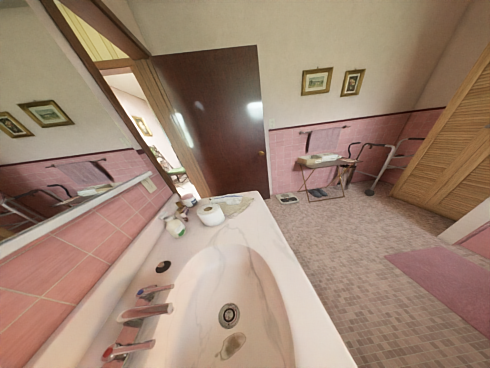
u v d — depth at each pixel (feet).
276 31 3.633
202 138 4.686
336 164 5.030
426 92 4.934
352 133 5.669
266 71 4.118
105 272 1.211
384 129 5.732
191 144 4.765
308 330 0.884
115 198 1.504
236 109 4.271
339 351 0.789
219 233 1.852
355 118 5.284
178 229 1.800
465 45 3.969
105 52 3.498
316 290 2.922
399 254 3.413
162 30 3.389
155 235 1.868
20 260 0.803
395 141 6.160
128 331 0.960
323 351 0.796
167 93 3.825
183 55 3.404
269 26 3.563
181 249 1.668
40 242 0.896
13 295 0.752
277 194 7.265
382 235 4.022
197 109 4.146
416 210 4.827
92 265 1.141
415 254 3.364
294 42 3.804
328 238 4.162
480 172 3.459
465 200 3.824
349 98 4.856
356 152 6.272
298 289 1.110
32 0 1.233
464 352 1.972
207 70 3.629
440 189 4.223
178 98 3.924
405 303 2.549
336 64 4.217
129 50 3.069
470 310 2.348
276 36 3.690
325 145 5.583
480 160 3.410
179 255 1.586
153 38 3.451
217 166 5.413
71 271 1.006
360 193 6.337
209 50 3.405
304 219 5.117
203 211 1.935
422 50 4.261
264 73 4.142
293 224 4.936
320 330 0.878
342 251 3.700
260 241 1.632
